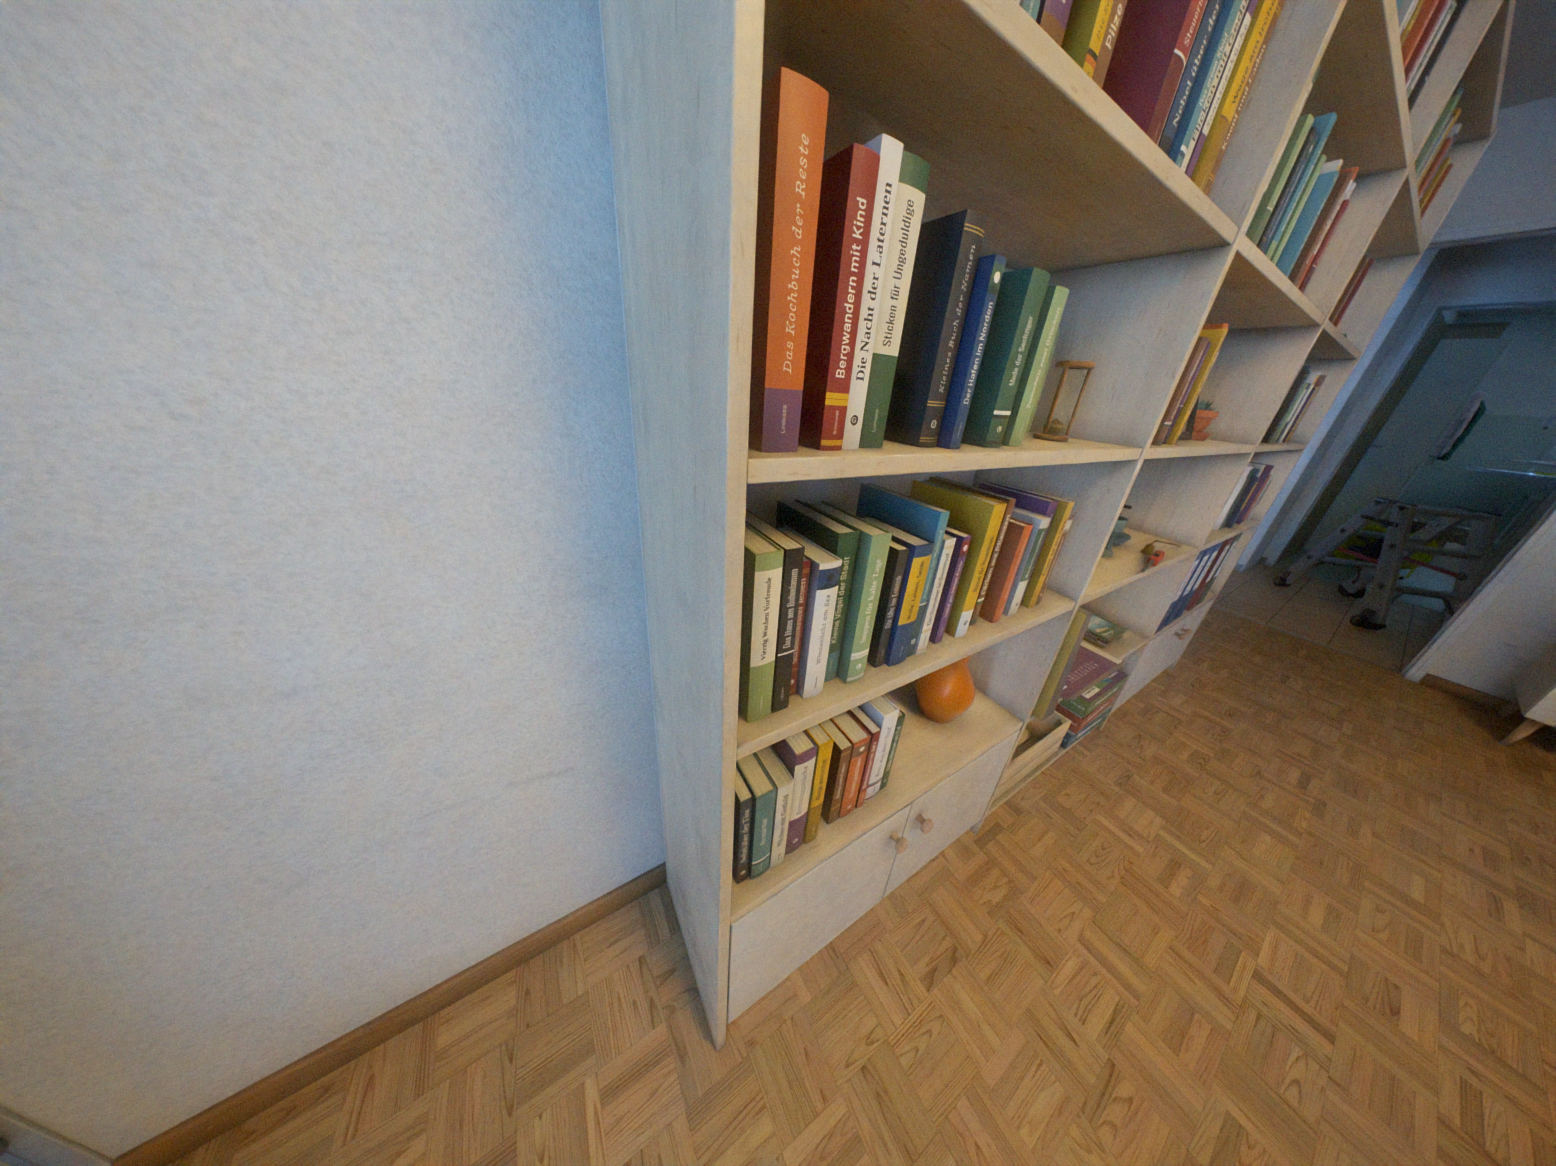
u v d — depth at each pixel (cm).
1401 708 183.4
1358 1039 82.3
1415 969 93.9
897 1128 67.7
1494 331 311.1
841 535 44.7
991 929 94.3
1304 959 93.9
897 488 84.5
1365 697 188.8
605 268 46.7
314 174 34.0
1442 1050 81.8
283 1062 64.2
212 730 44.3
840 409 36.2
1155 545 121.7
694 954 78.0
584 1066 71.0
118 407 33.4
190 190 31.4
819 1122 67.7
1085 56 36.3
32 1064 47.4
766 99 25.8
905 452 40.6
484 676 57.4
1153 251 62.6
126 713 40.4
